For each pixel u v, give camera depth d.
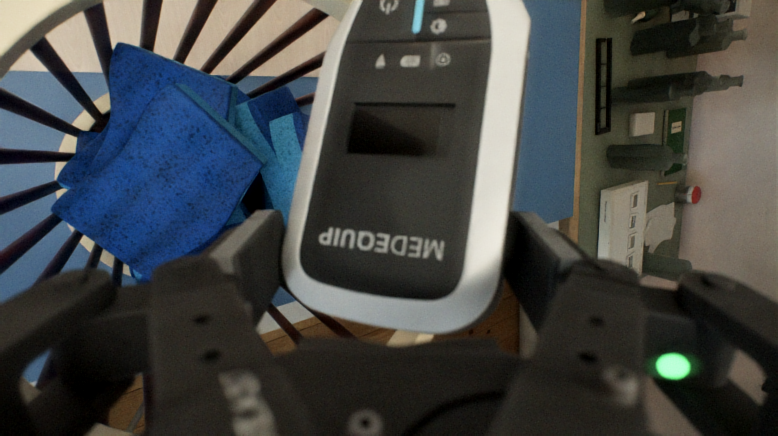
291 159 0.289
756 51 1.260
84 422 0.071
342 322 1.564
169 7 0.400
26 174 0.359
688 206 1.489
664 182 1.339
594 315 0.057
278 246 0.119
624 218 1.149
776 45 1.221
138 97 0.236
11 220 0.357
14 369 0.058
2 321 0.063
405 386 0.052
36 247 0.370
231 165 0.230
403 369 0.055
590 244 1.127
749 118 1.303
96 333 0.074
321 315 0.319
